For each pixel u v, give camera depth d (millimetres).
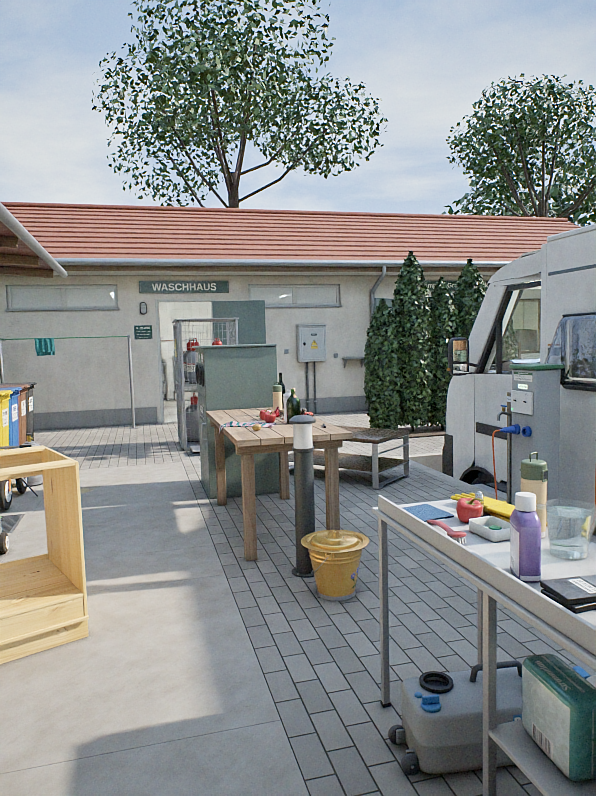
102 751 1919
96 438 8584
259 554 3671
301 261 9869
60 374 9657
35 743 1967
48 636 2581
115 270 9274
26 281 9419
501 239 12442
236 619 2812
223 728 2016
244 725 2029
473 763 1758
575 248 4066
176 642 2611
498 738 1416
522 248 11959
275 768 1820
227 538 3991
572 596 1257
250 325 10218
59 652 2553
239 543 3884
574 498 4198
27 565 3009
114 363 9858
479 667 1900
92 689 2269
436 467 6677
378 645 2535
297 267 10011
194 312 14646
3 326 9386
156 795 1724
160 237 10424
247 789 1737
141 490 5395
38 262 6359
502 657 2412
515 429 4088
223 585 3214
